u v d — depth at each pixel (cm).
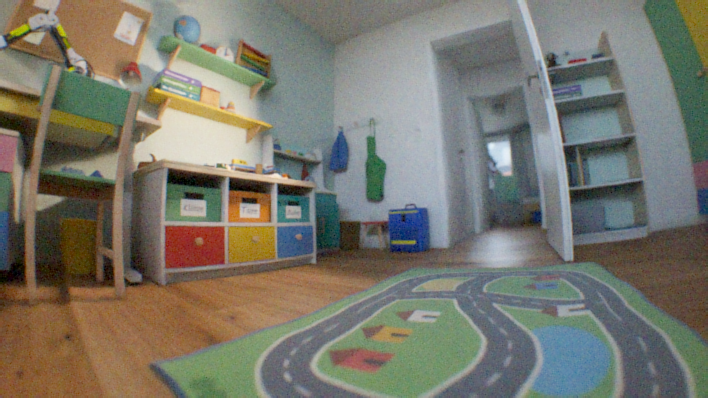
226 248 127.9
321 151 279.5
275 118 250.1
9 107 54.1
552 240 166.4
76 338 37.8
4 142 54.2
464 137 387.3
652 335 34.0
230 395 33.4
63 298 56.5
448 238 240.7
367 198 288.1
